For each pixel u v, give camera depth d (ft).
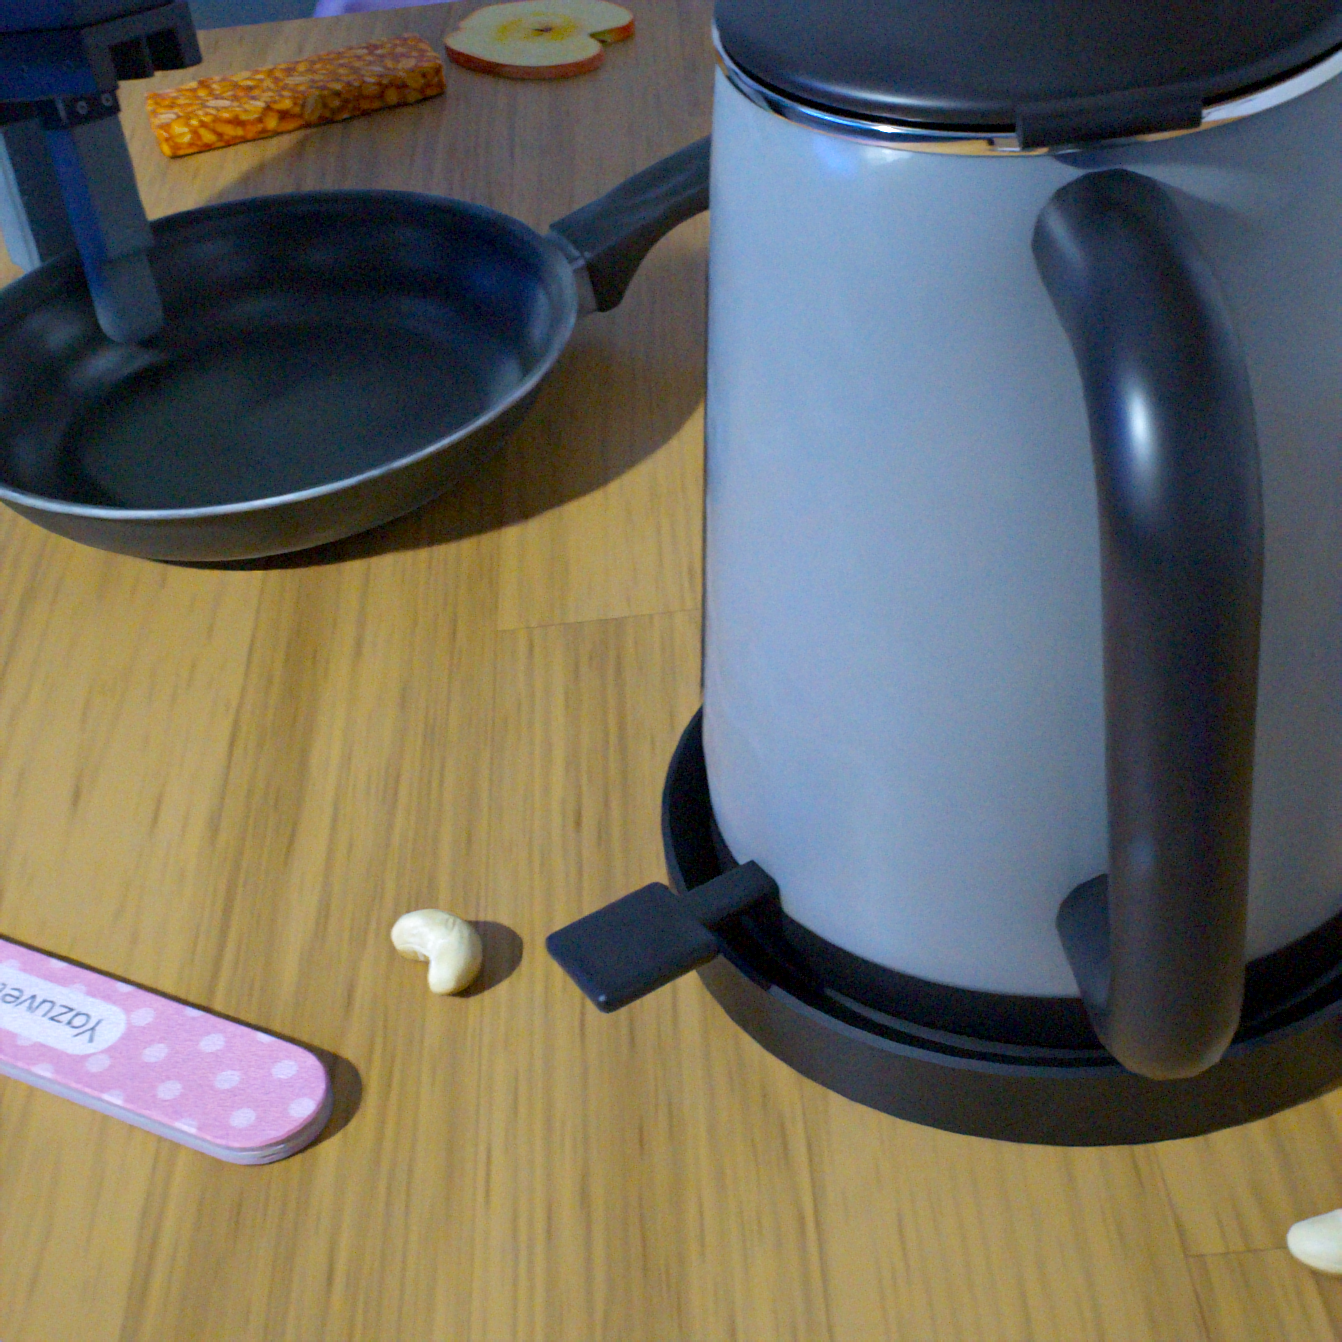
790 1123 1.589
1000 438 1.302
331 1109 1.643
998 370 1.281
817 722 1.478
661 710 1.976
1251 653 1.124
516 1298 1.498
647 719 1.968
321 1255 1.544
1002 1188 1.524
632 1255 1.514
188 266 2.594
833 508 1.383
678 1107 1.612
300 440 2.381
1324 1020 1.516
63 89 2.325
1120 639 1.124
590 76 3.104
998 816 1.440
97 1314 1.528
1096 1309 1.442
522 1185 1.572
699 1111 1.607
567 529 2.220
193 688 2.079
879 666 1.419
